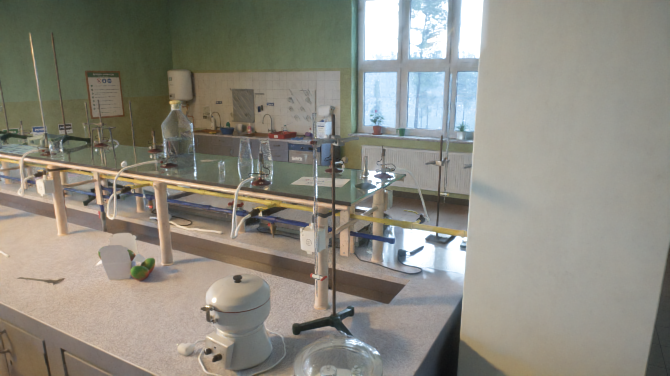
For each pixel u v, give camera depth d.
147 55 8.384
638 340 1.416
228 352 1.442
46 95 6.895
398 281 2.172
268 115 8.015
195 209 3.124
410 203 6.731
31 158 2.769
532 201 1.487
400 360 1.525
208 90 8.588
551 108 1.402
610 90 1.316
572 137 1.390
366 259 2.386
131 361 1.520
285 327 1.731
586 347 1.498
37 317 1.801
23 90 6.603
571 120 1.382
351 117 7.230
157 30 8.512
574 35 1.332
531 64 1.404
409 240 2.666
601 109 1.337
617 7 1.266
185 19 8.509
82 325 1.743
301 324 1.685
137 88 8.278
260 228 2.887
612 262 1.407
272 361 1.521
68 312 1.841
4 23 6.287
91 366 1.696
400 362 1.514
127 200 3.565
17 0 6.396
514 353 1.625
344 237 2.072
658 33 1.233
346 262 2.347
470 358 1.714
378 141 7.077
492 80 1.470
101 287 2.065
